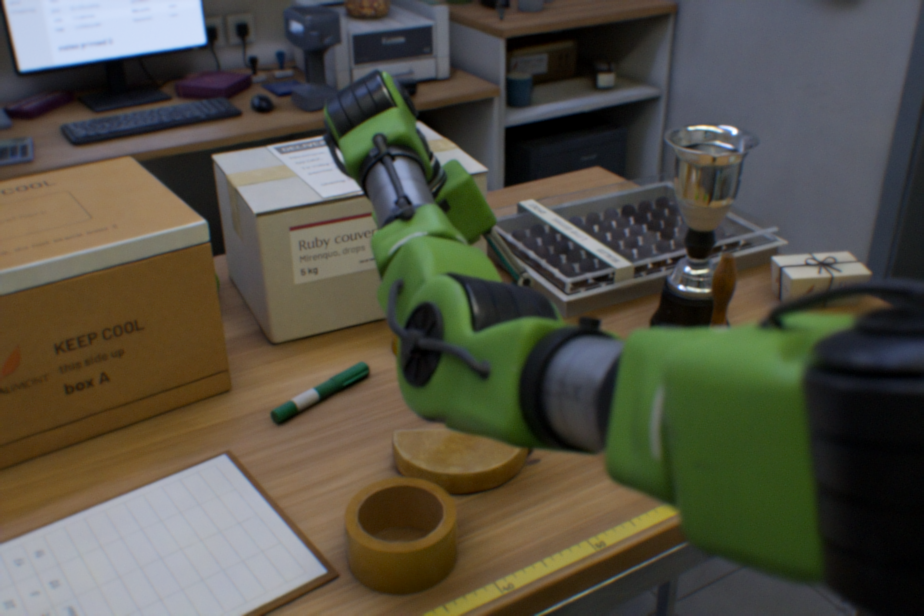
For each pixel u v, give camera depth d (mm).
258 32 2989
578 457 973
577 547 856
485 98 2831
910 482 298
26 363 935
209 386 1067
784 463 342
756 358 354
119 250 946
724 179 1066
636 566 878
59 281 925
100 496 926
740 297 1275
